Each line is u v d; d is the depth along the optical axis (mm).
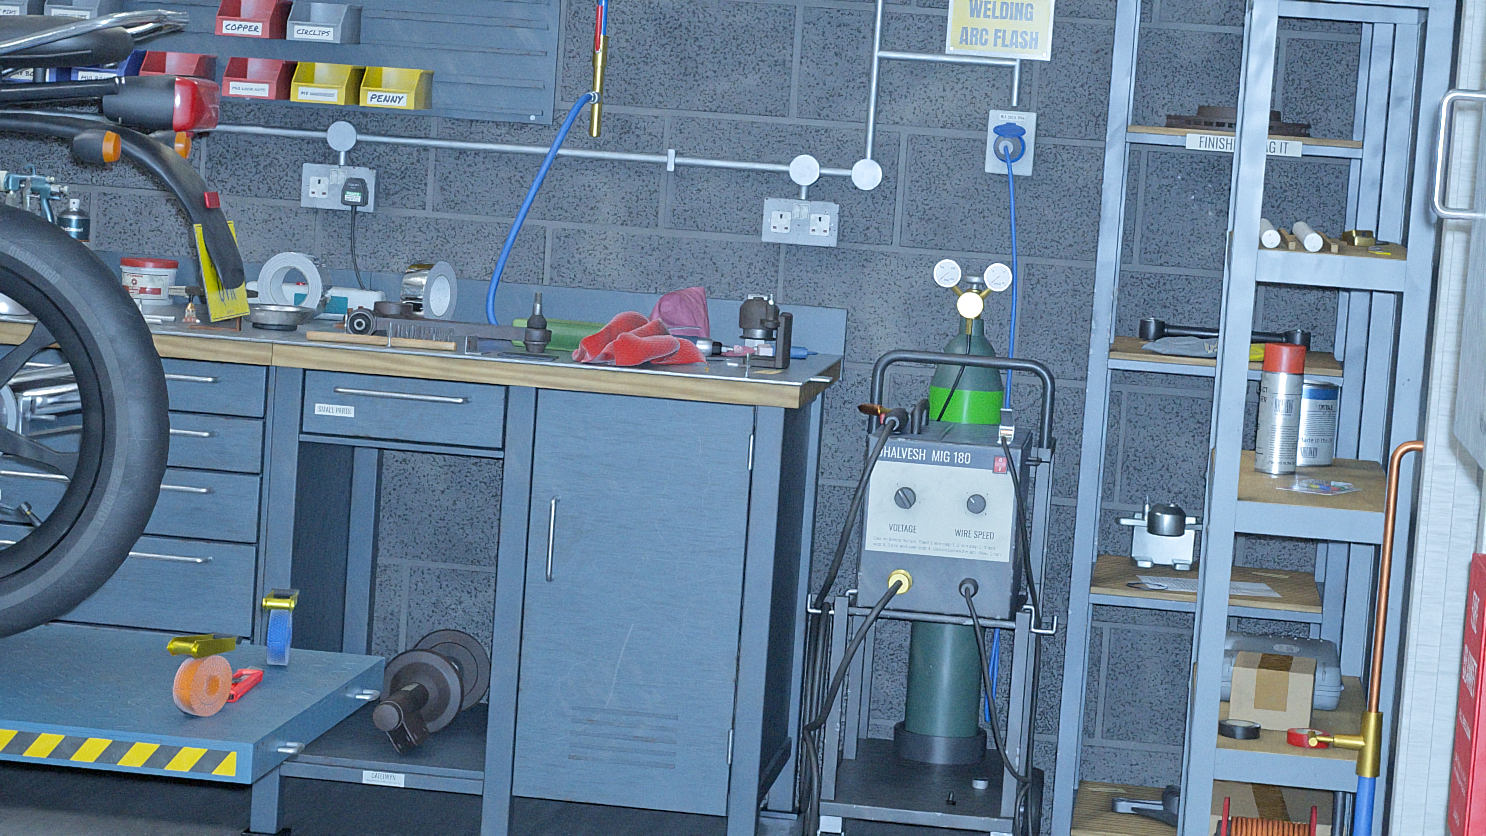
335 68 6604
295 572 6048
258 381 5995
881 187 6511
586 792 5981
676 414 5902
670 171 6528
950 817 5889
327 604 6508
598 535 5938
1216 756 4878
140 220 6712
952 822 5889
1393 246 5341
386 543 6702
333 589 6545
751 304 6121
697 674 5936
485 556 6678
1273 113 6093
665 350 5948
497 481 6661
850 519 5842
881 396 6250
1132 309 6468
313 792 6492
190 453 6023
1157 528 6310
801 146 6525
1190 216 6439
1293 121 6397
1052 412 6210
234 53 6644
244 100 6650
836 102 6510
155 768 4147
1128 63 5935
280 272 6395
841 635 5904
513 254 6618
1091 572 6303
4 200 6743
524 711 5983
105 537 4439
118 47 4413
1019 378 6512
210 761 4136
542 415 5933
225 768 4134
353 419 5979
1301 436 5391
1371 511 4822
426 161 6625
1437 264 4815
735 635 5921
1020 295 6498
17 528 6077
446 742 6253
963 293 6262
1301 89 6390
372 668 4728
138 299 6561
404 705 6090
